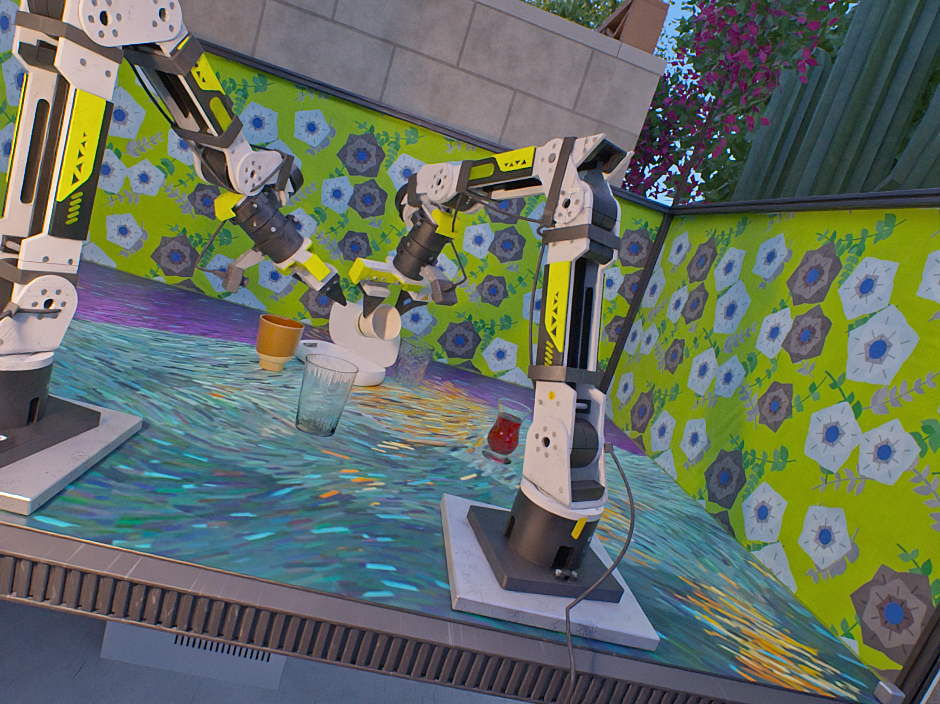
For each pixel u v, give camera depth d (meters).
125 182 1.384
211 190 1.408
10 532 0.456
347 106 1.392
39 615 1.024
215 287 1.464
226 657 1.004
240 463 0.679
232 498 0.601
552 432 0.612
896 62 2.610
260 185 0.742
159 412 0.741
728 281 1.184
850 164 2.695
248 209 0.768
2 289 0.520
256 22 1.711
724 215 1.270
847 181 2.729
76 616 1.048
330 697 1.055
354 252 1.476
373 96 1.795
